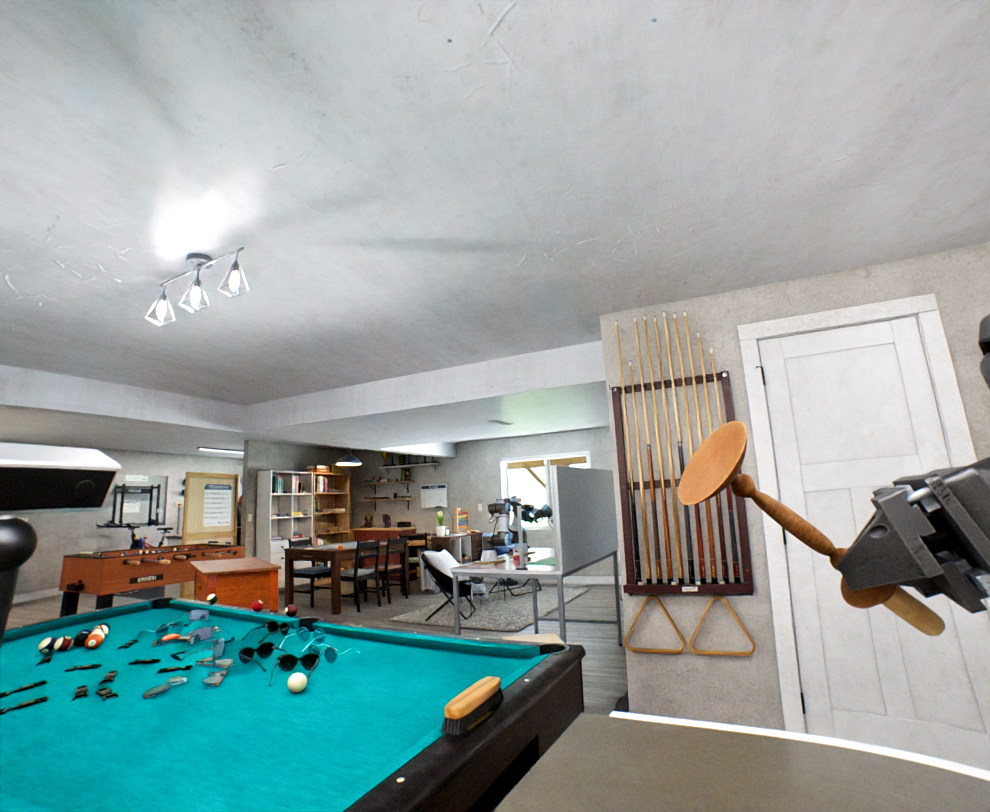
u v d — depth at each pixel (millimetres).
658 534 2647
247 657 1657
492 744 1110
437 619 5548
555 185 1740
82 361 3364
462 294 2653
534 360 3761
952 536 267
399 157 1545
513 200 1822
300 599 6886
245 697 1390
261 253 2076
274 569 3552
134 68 1130
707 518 2546
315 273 2303
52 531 7406
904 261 2374
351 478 9757
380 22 1066
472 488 8567
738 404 2626
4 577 218
